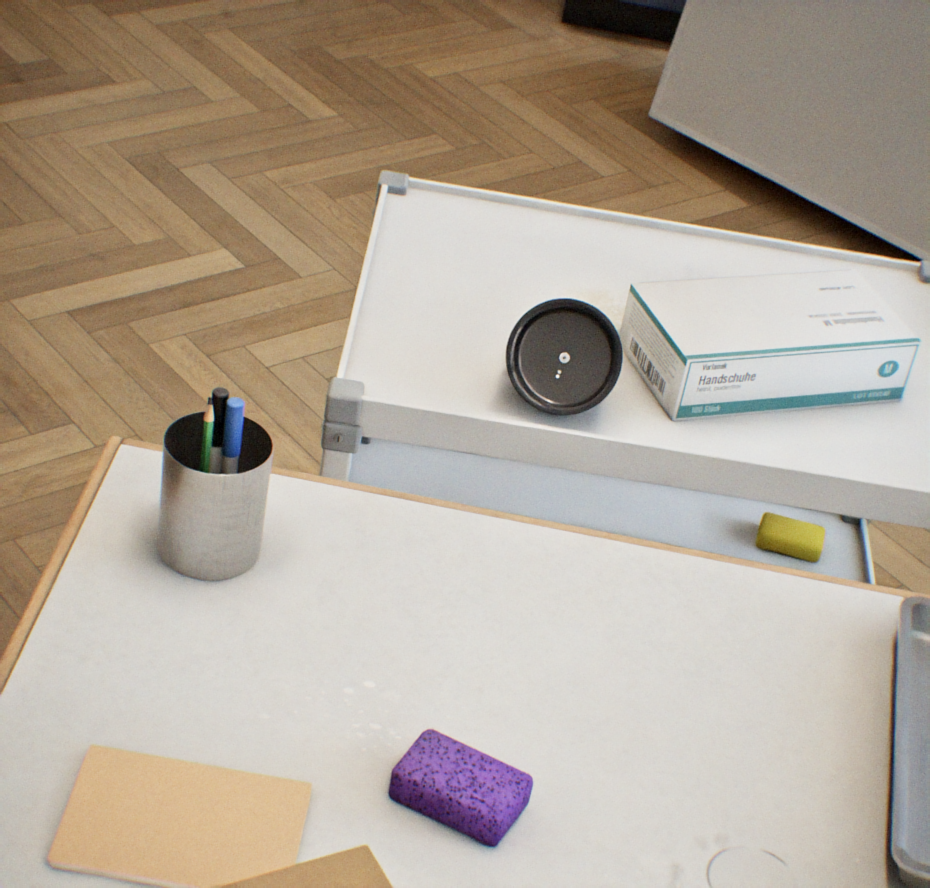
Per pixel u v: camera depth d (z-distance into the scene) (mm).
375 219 1946
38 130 3794
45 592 1452
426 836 1314
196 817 1290
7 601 2716
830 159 3850
